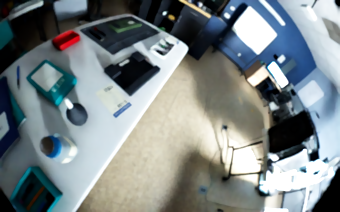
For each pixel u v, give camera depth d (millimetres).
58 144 125
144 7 1885
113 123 280
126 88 339
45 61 248
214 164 1035
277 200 751
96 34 461
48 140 112
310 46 1298
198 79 1863
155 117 1142
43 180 91
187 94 1535
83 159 191
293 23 1473
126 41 513
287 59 2221
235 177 989
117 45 470
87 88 302
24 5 326
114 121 285
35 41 921
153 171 803
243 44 2908
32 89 200
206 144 1169
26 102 171
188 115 1326
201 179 879
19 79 179
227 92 2054
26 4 344
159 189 712
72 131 215
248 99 2380
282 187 424
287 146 485
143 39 577
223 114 1607
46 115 196
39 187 80
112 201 516
